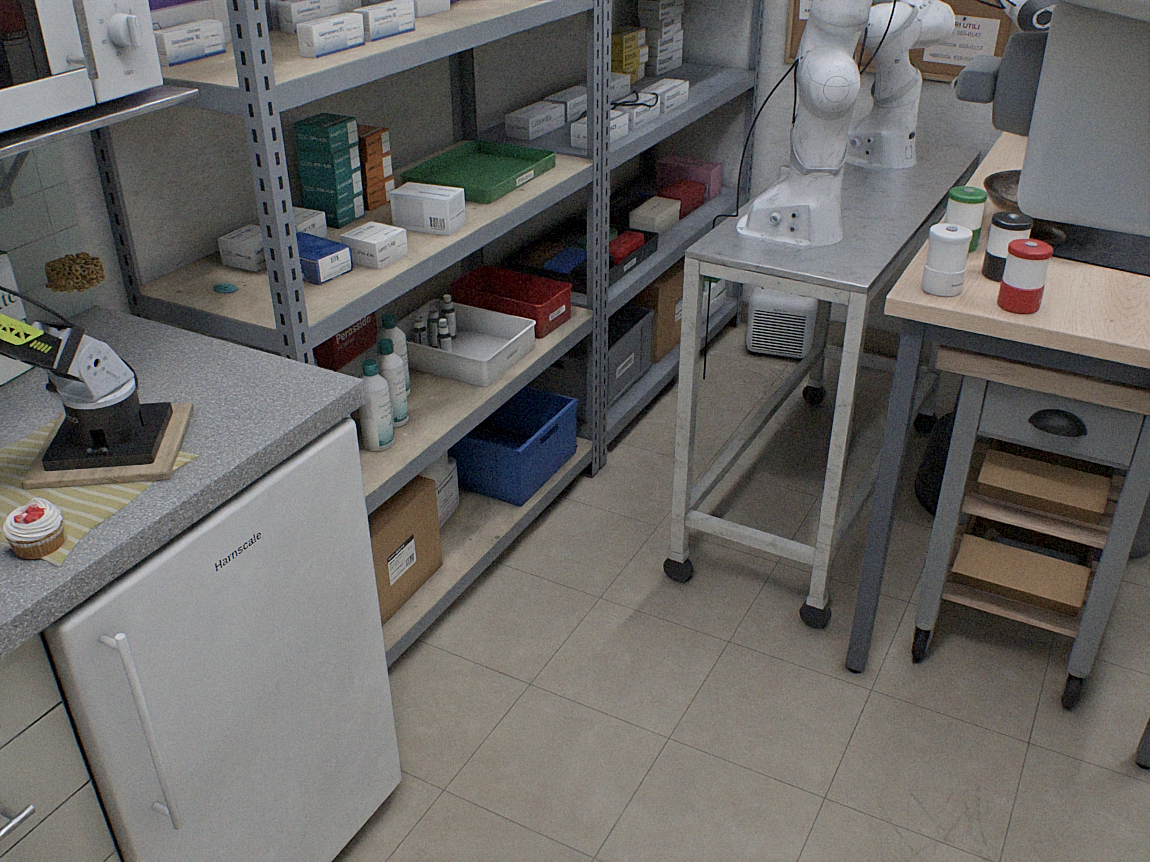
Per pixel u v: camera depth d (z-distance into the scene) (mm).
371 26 1844
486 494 2770
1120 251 2064
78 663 1261
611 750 2167
